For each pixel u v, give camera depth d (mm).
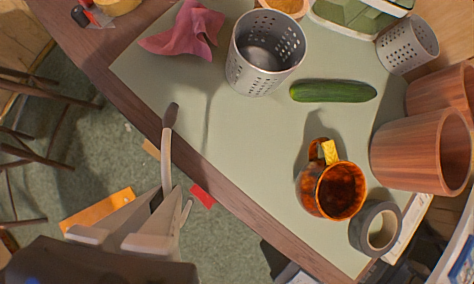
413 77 477
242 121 418
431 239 746
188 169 405
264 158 418
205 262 1105
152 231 103
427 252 1263
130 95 403
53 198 1034
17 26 703
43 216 1015
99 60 400
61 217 1032
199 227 1116
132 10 413
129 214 120
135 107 402
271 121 423
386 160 369
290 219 415
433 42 361
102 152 1089
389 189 443
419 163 286
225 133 413
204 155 407
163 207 133
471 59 353
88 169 1073
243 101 421
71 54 393
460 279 424
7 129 746
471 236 463
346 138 438
